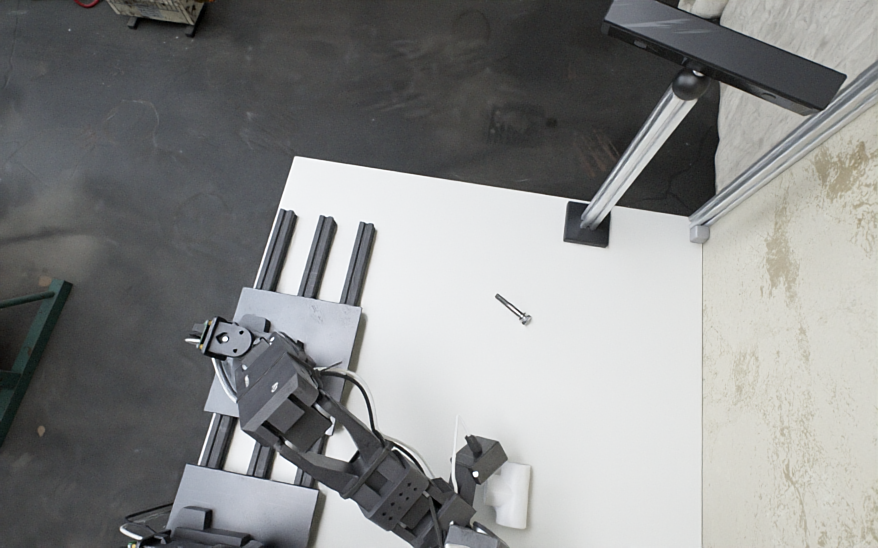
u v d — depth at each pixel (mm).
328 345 559
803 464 393
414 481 378
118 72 1730
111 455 1312
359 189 655
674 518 522
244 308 574
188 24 1773
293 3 1828
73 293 1462
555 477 536
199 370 1384
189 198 1563
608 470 538
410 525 393
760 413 456
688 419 555
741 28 1299
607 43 1754
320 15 1808
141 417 1343
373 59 1739
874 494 326
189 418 1342
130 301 1451
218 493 509
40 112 1676
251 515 502
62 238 1521
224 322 506
